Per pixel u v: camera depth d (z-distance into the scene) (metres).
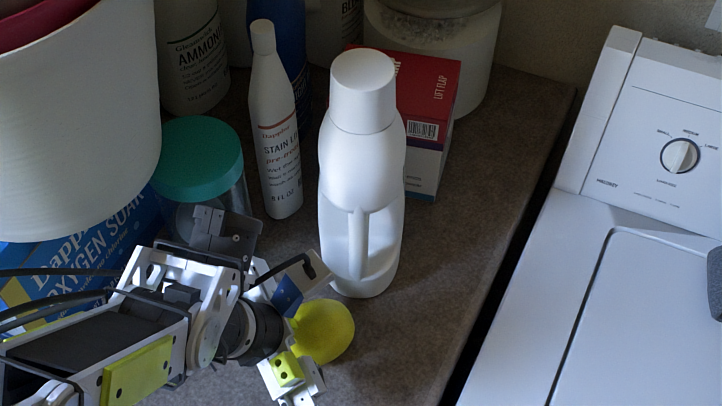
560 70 1.101
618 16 0.995
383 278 0.879
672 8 0.955
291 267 0.711
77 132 0.595
